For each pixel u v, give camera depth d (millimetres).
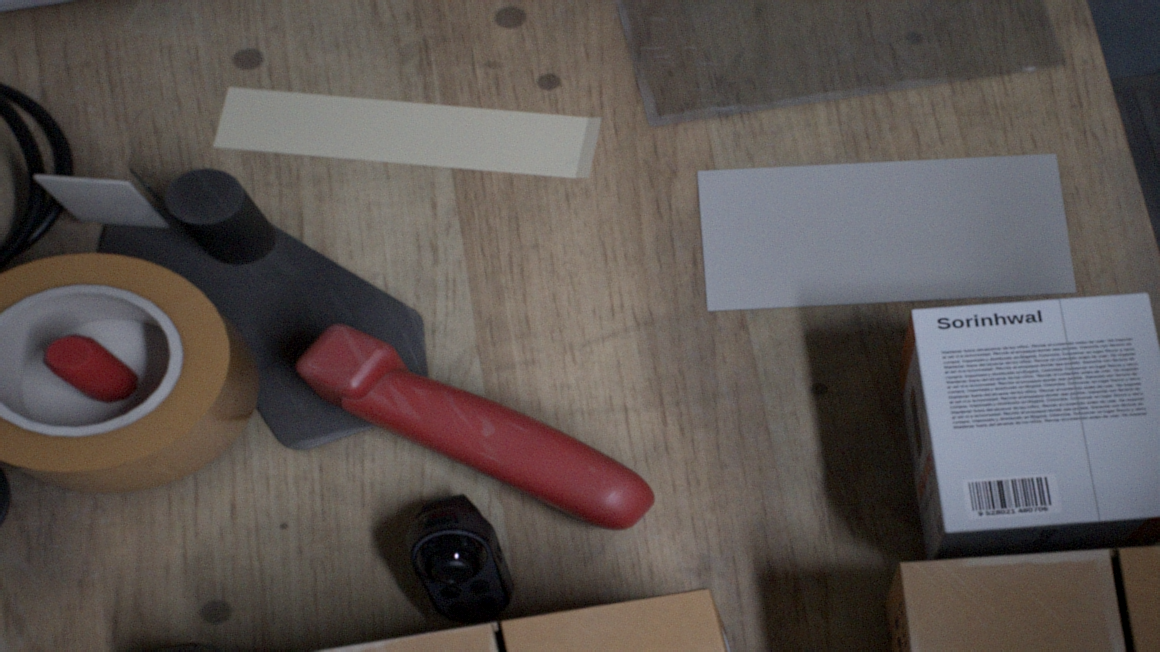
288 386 769
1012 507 658
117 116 815
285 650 737
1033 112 813
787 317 782
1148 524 671
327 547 751
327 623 741
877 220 796
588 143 808
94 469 702
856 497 757
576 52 824
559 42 826
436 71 821
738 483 759
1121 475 661
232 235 751
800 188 801
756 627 739
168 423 709
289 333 776
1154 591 623
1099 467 662
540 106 815
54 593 745
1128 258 790
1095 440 666
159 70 822
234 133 812
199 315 723
